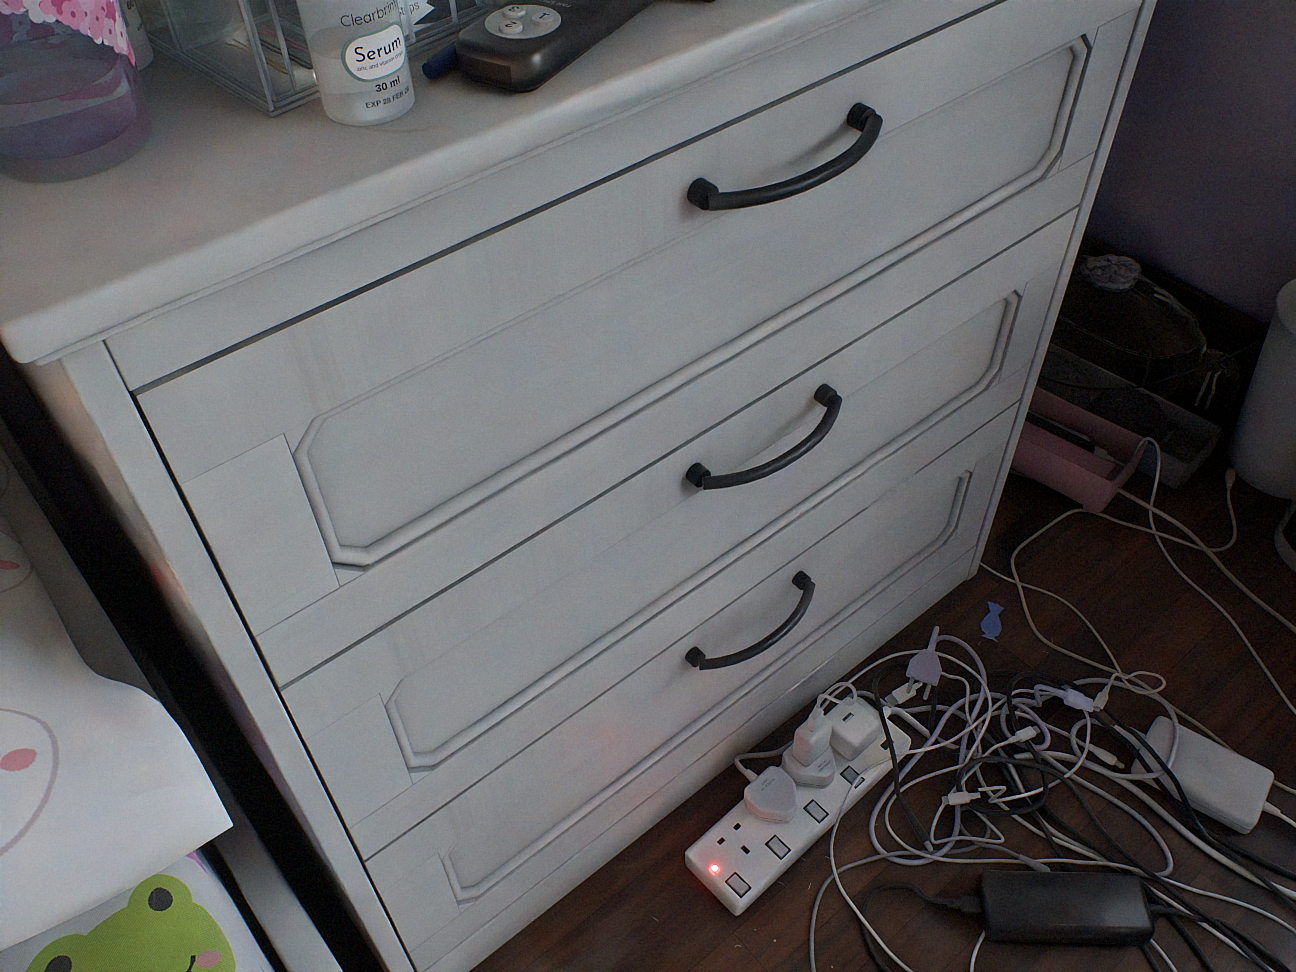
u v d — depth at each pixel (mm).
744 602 952
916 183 769
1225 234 1470
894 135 720
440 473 618
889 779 1143
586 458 685
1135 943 1006
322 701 651
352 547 603
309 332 495
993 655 1245
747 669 1062
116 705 563
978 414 1054
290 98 487
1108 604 1291
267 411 505
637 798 1042
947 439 1040
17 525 790
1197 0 1352
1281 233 1410
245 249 429
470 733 787
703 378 719
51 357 409
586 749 934
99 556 1122
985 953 1019
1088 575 1321
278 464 527
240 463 511
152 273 410
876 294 802
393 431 576
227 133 477
